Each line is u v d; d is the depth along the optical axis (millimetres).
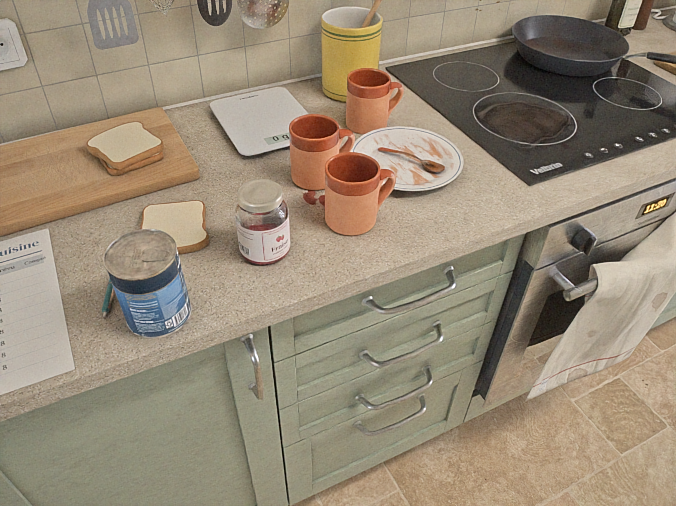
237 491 1158
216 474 1073
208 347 749
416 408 1295
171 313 707
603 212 1005
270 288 790
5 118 1022
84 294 776
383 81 1079
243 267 820
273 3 1047
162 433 909
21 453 786
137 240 697
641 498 1475
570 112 1160
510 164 1014
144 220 874
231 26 1110
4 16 917
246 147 1020
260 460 1099
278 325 853
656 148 1077
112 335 725
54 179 936
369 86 1102
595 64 1239
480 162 1028
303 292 786
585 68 1251
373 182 815
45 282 790
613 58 1335
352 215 843
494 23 1405
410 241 867
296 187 963
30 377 673
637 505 1461
